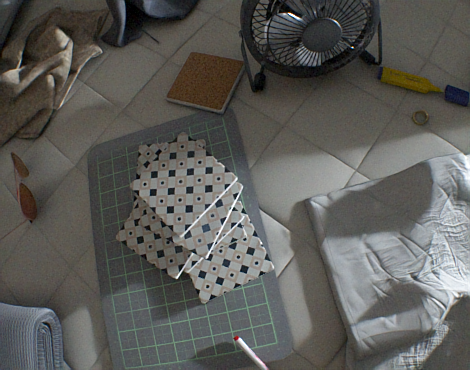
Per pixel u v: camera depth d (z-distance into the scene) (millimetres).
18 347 385
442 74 499
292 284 443
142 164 519
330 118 506
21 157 584
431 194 423
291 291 440
